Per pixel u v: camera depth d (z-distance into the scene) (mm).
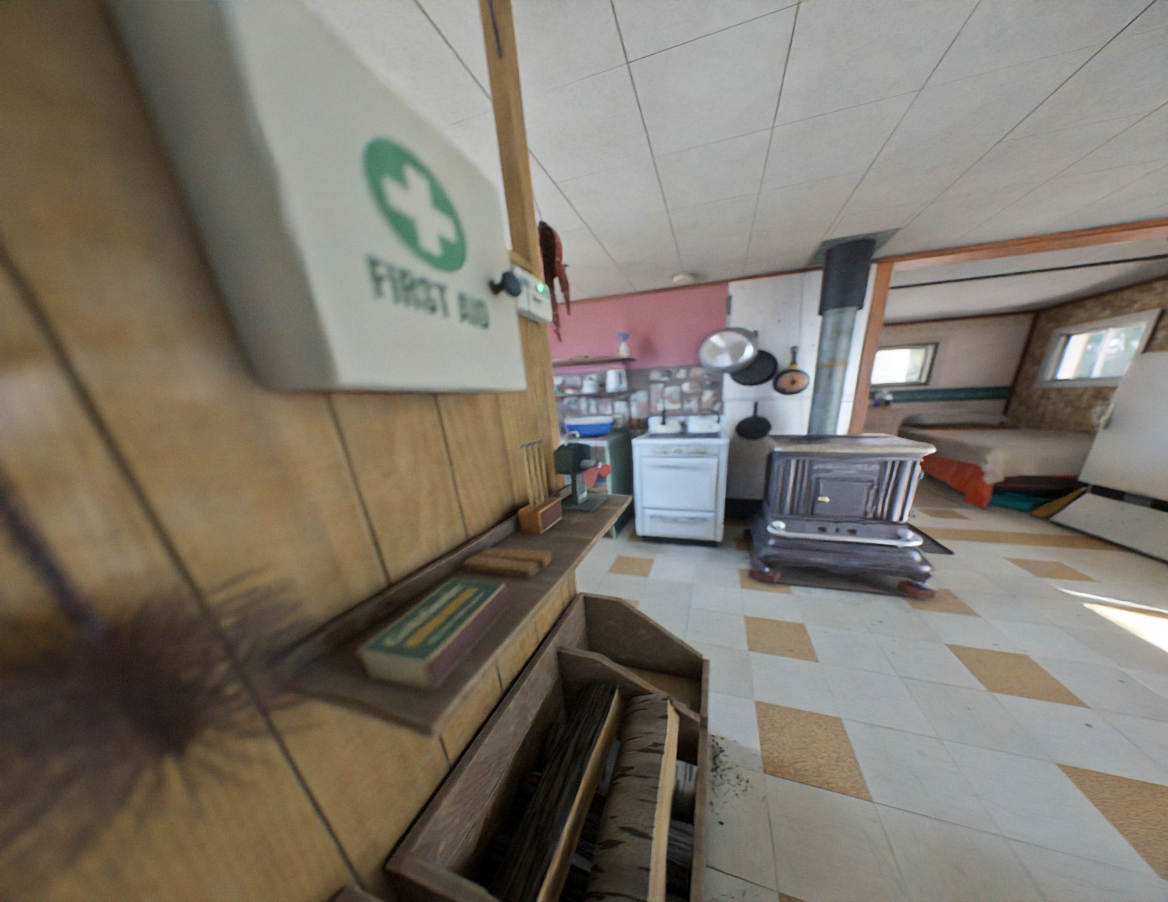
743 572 1858
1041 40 729
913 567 1510
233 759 269
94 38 197
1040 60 774
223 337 253
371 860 387
